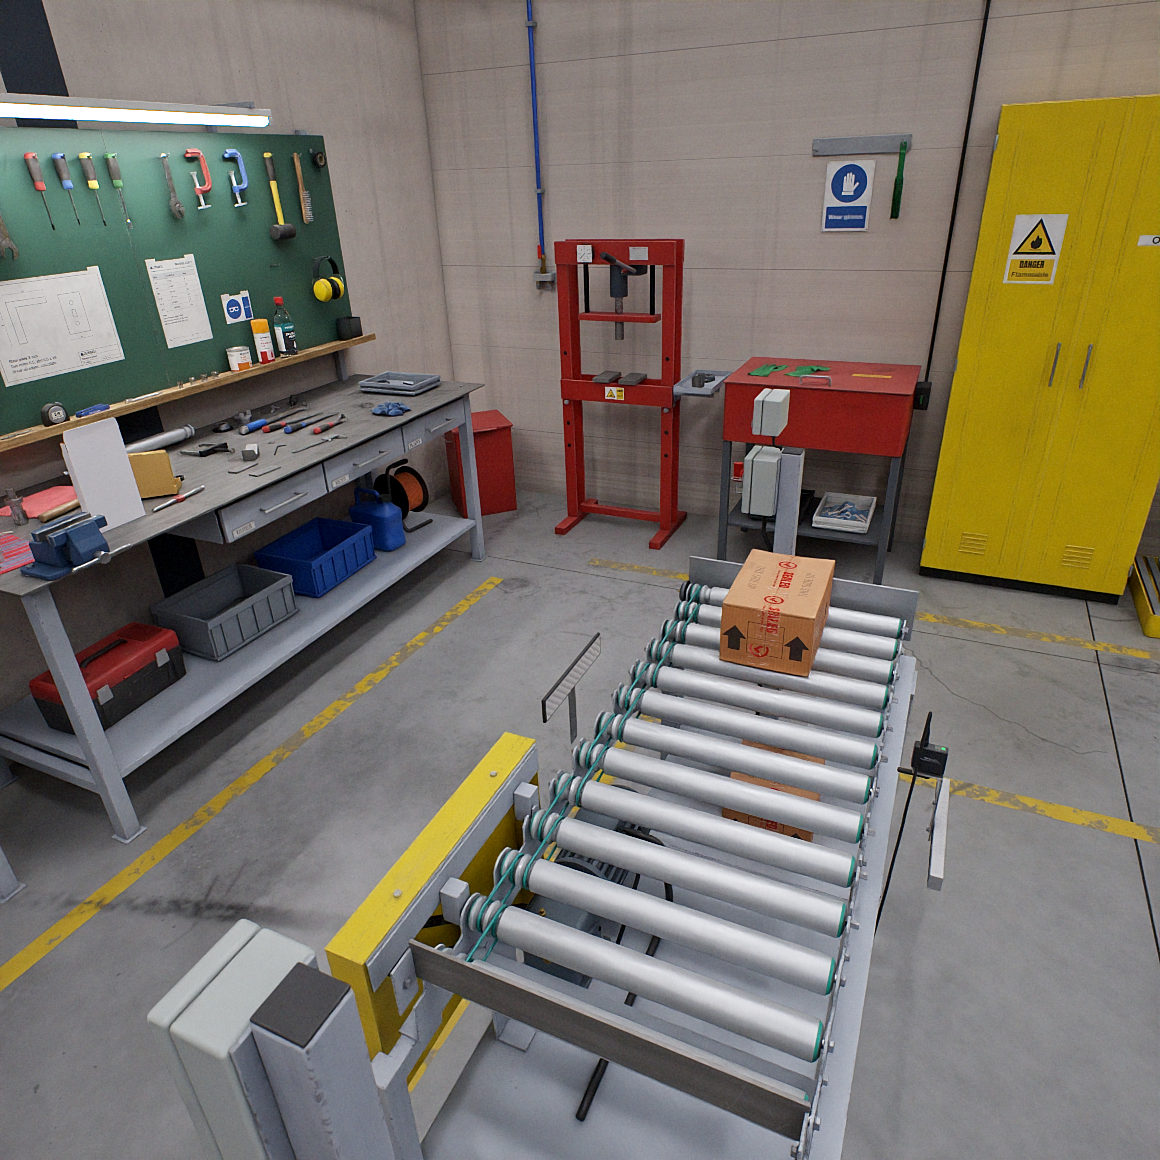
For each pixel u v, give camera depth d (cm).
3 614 263.6
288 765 268.3
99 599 293.6
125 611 304.0
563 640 333.2
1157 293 289.0
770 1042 97.2
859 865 119.8
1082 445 319.5
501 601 365.4
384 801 251.2
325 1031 52.9
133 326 282.6
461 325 460.7
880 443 330.5
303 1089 53.9
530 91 389.1
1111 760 256.1
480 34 387.5
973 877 216.7
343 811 247.9
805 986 104.1
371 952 102.0
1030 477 332.4
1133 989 186.5
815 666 169.7
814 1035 95.6
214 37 299.5
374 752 272.7
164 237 287.9
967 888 213.5
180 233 293.4
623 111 375.4
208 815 248.4
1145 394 303.5
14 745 251.2
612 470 460.0
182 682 274.9
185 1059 55.2
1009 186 293.5
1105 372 305.8
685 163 373.7
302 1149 58.9
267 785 259.8
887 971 192.7
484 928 112.6
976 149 325.7
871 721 149.0
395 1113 107.4
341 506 405.6
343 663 323.5
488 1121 125.3
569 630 340.2
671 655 173.3
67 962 203.3
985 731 271.1
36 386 256.1
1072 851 223.5
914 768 128.8
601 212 399.7
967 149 326.9
